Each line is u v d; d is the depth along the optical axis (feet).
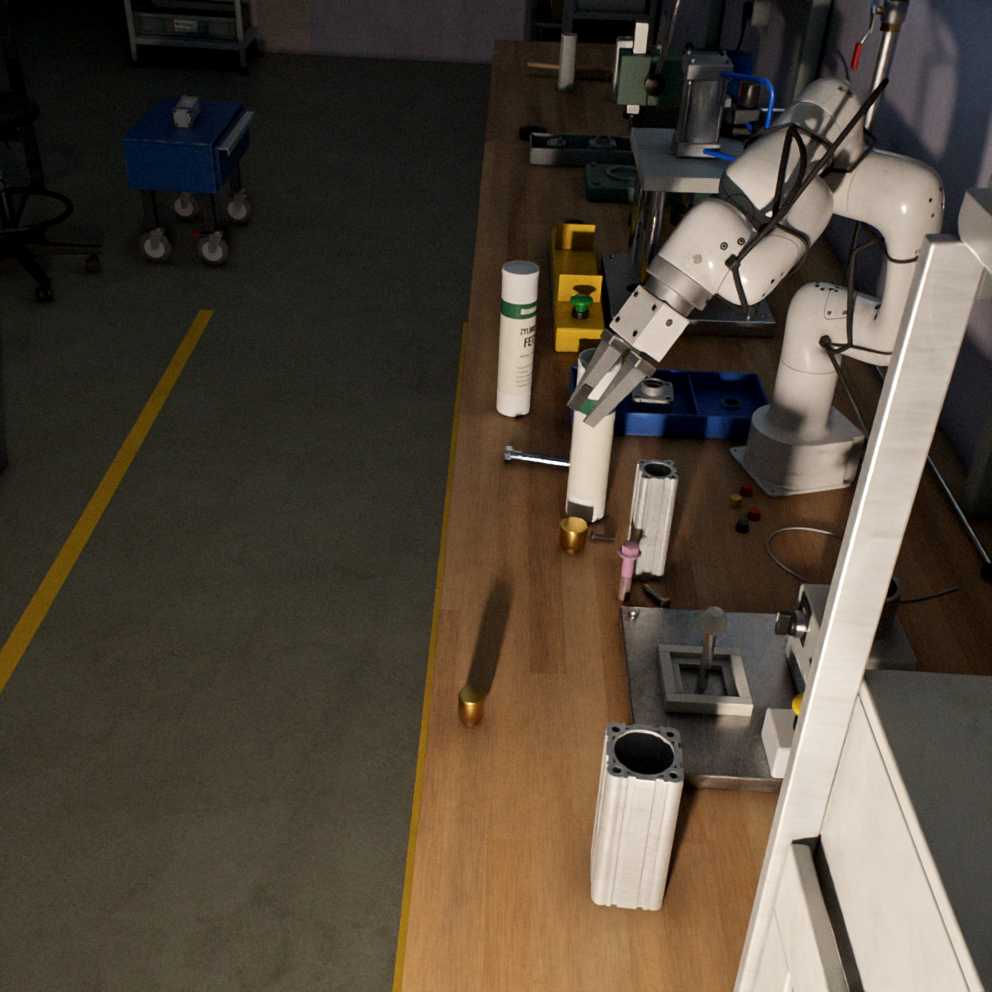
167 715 7.959
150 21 22.281
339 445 11.061
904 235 4.327
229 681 8.256
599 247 7.771
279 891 6.792
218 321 13.283
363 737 7.834
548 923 3.305
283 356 12.605
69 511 9.976
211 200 14.137
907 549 4.920
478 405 5.865
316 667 8.405
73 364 12.250
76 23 25.324
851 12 7.830
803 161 3.929
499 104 10.677
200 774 7.522
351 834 7.148
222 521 9.925
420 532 9.885
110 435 11.063
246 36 22.738
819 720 2.127
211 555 9.510
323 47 24.010
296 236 15.610
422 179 17.809
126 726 7.863
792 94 8.672
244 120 14.794
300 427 11.324
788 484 5.255
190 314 13.409
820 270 7.530
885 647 3.769
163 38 22.378
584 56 12.347
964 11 5.915
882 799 1.956
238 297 13.865
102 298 13.672
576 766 3.806
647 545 4.575
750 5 10.302
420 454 10.974
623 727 3.232
